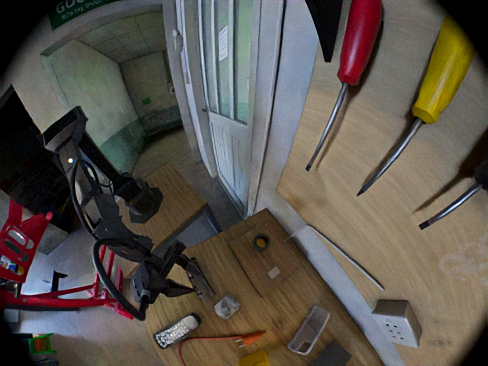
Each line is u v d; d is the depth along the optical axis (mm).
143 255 132
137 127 2296
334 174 124
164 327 117
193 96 690
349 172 102
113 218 111
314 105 100
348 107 67
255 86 175
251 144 307
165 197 411
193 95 682
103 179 860
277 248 275
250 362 78
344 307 161
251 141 300
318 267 245
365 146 72
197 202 403
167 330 112
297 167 182
